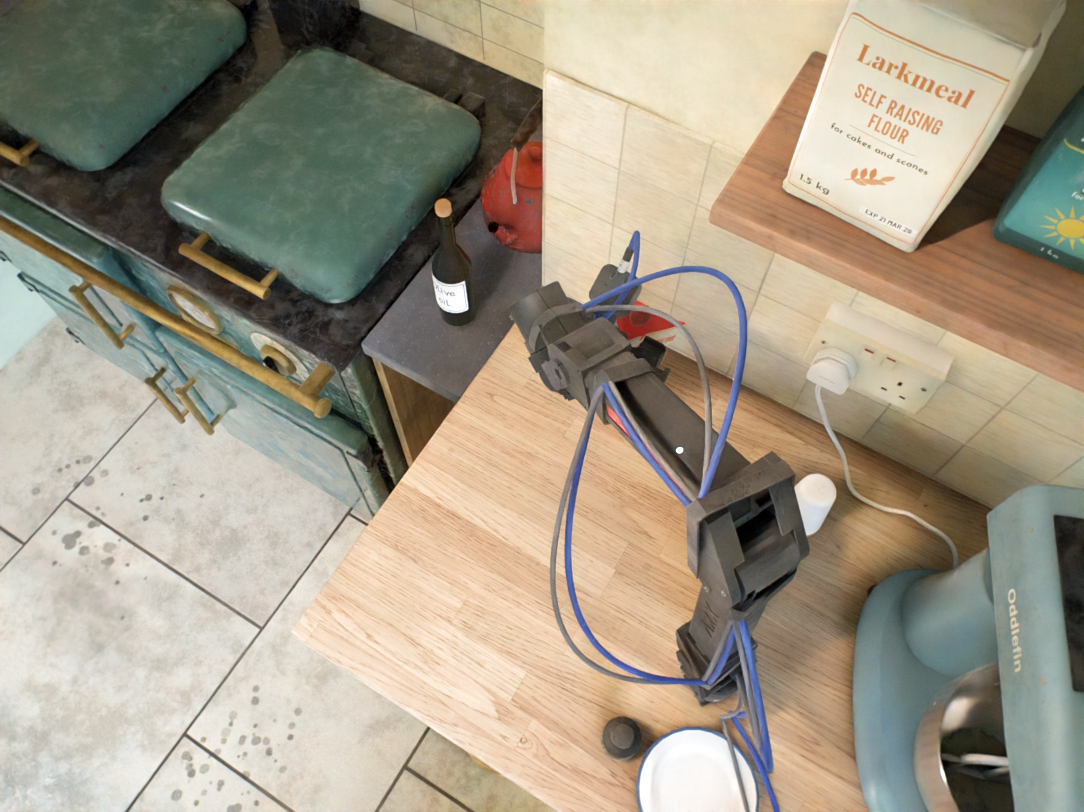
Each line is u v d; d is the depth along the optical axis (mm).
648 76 910
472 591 1117
